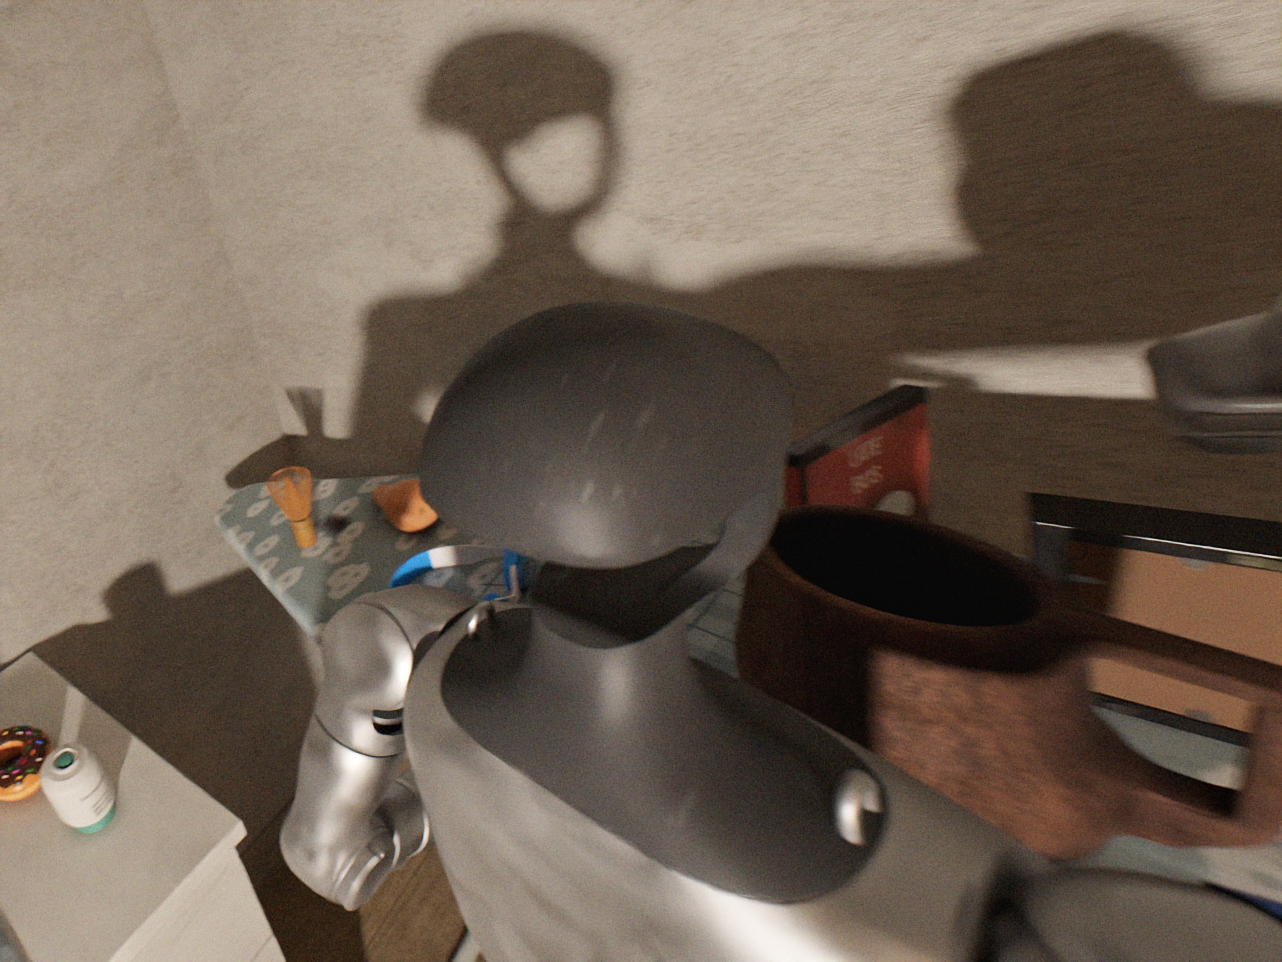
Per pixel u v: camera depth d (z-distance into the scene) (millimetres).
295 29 905
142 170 1110
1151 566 396
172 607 1157
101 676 1079
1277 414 327
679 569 273
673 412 207
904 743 366
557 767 271
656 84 611
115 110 1080
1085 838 351
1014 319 513
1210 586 388
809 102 538
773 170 572
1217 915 198
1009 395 532
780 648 401
